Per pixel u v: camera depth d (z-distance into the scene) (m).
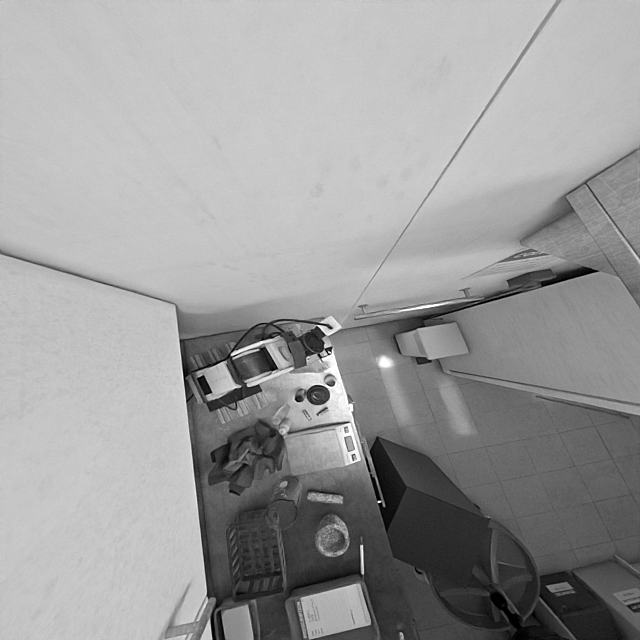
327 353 0.512
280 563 0.610
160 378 0.303
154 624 0.212
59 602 0.156
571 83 0.122
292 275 0.347
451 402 1.609
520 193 0.223
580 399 0.759
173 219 0.176
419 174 0.172
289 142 0.128
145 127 0.108
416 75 0.105
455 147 0.152
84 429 0.199
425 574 1.265
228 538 0.630
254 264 0.284
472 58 0.102
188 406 0.756
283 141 0.127
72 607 0.161
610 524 1.419
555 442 1.541
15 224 0.154
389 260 0.353
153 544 0.232
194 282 0.310
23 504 0.152
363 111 0.118
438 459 1.515
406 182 0.179
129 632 0.191
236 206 0.173
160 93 0.096
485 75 0.110
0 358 0.160
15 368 0.166
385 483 1.146
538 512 1.436
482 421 1.576
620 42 0.106
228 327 0.735
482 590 1.107
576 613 1.159
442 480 1.196
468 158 0.164
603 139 0.168
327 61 0.095
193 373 0.405
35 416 0.170
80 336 0.217
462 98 0.120
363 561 0.662
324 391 0.757
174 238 0.201
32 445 0.164
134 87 0.093
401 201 0.203
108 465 0.210
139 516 0.225
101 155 0.118
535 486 1.473
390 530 0.942
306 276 0.363
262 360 0.351
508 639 1.278
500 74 0.111
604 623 1.147
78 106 0.096
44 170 0.121
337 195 0.180
